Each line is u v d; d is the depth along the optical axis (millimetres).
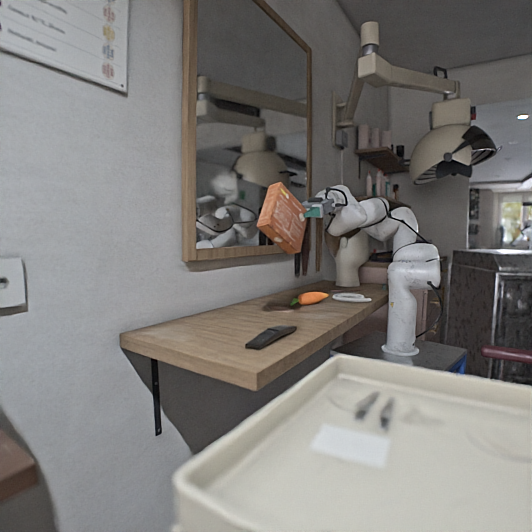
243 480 304
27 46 578
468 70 2458
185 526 248
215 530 230
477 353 1789
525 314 1639
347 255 1537
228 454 312
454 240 2620
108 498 774
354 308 1089
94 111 707
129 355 819
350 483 299
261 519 258
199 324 888
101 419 757
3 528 584
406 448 349
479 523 247
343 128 1863
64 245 673
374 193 2336
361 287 1532
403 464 323
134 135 797
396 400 459
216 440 1115
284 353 672
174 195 917
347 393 484
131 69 775
